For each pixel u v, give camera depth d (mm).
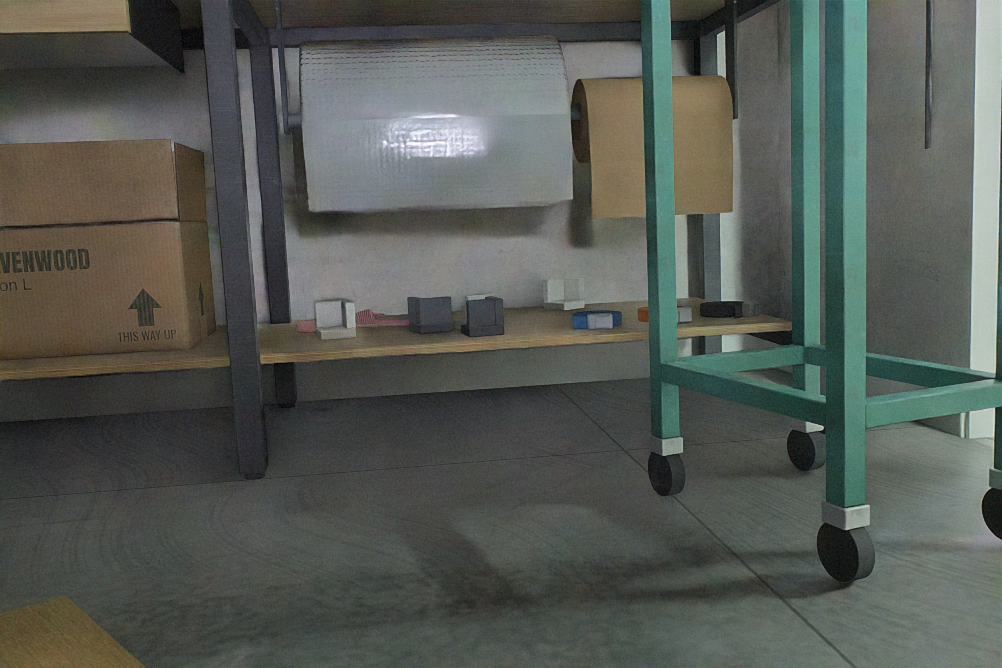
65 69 2161
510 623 1020
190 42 2119
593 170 1904
